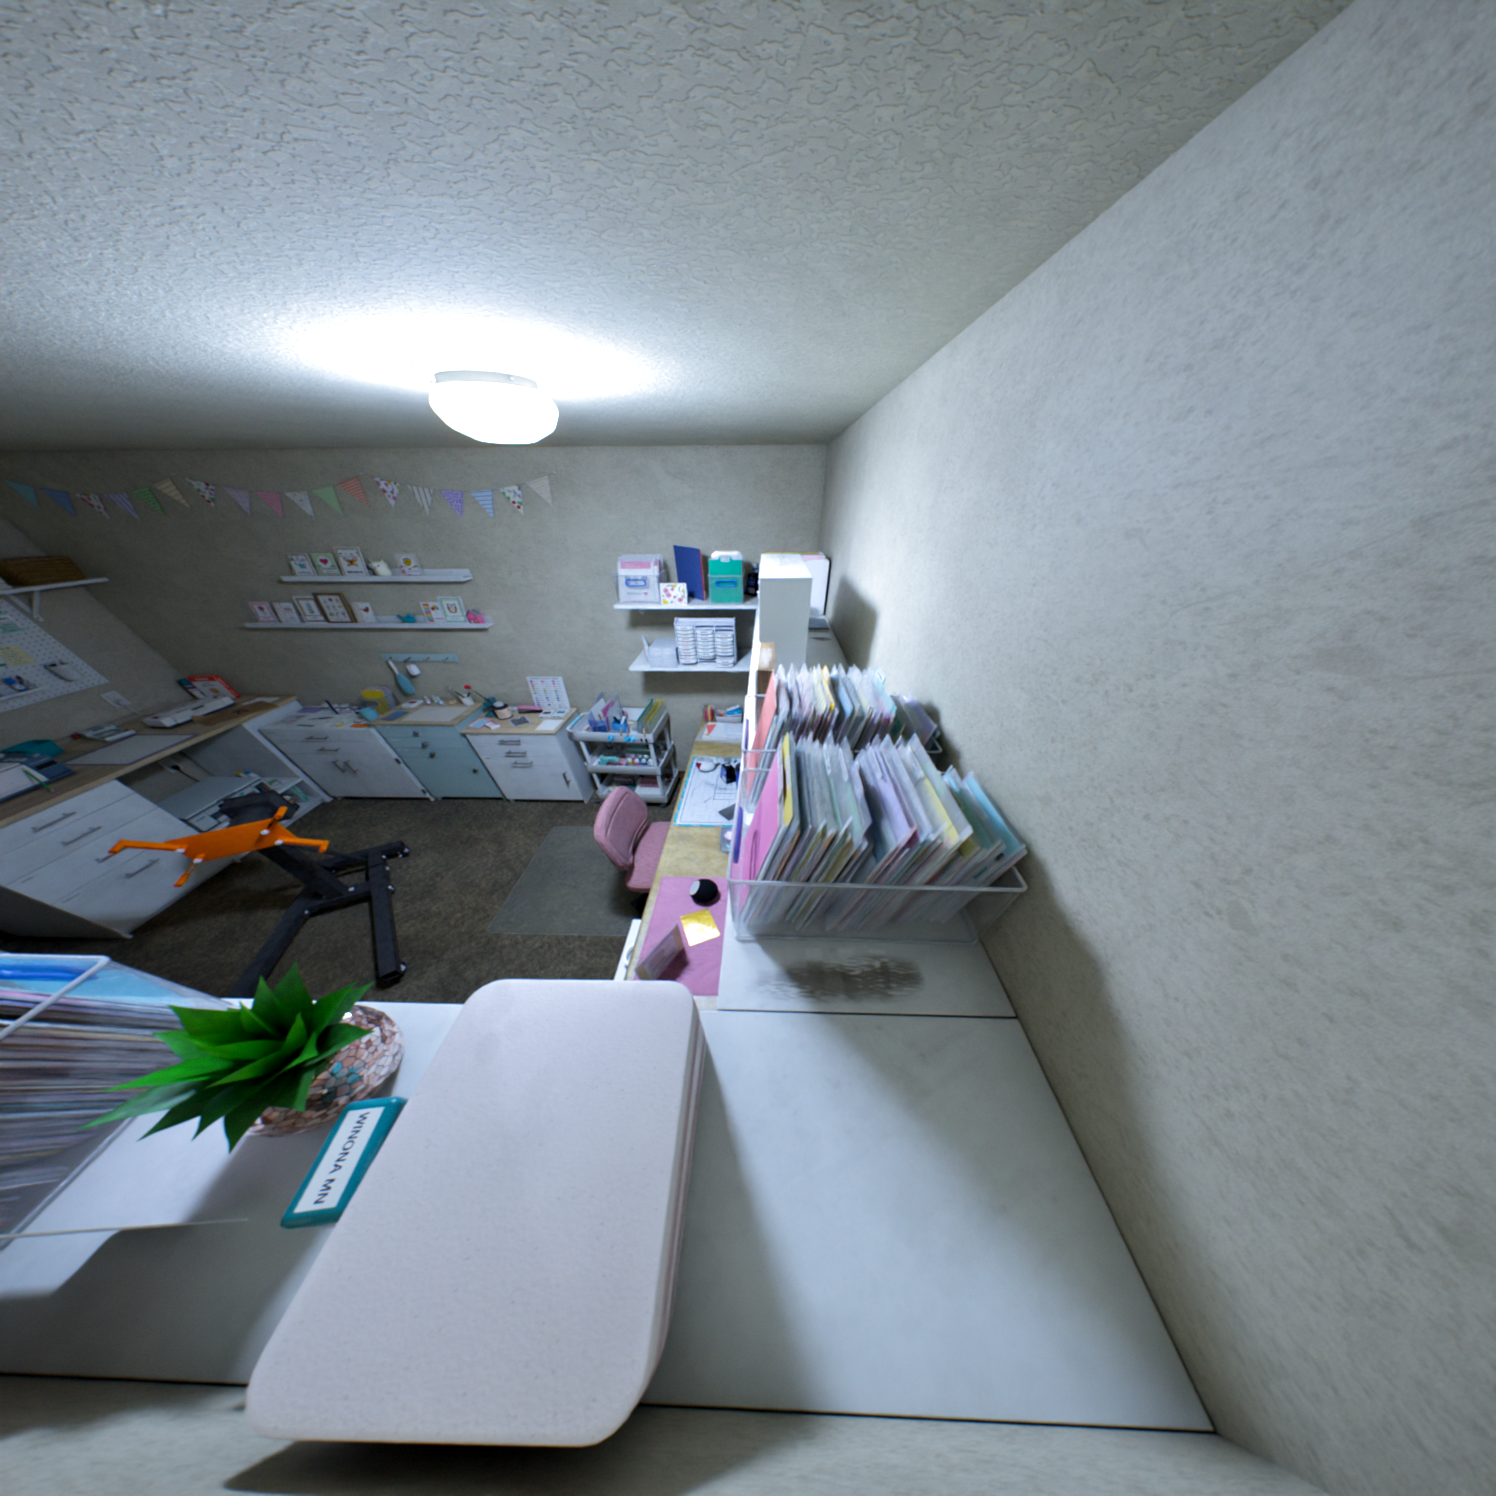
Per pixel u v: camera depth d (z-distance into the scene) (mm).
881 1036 391
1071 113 234
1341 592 183
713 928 1425
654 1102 260
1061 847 351
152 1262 277
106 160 263
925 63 207
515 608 2307
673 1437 206
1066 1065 341
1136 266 288
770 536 2019
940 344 594
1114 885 297
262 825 1688
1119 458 299
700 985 1260
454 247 357
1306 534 195
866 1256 278
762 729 664
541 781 2797
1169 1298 253
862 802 454
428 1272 203
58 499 1975
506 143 252
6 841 1722
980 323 500
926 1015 411
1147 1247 268
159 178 278
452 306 468
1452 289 154
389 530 2042
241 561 2164
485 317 497
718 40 196
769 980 436
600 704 2570
